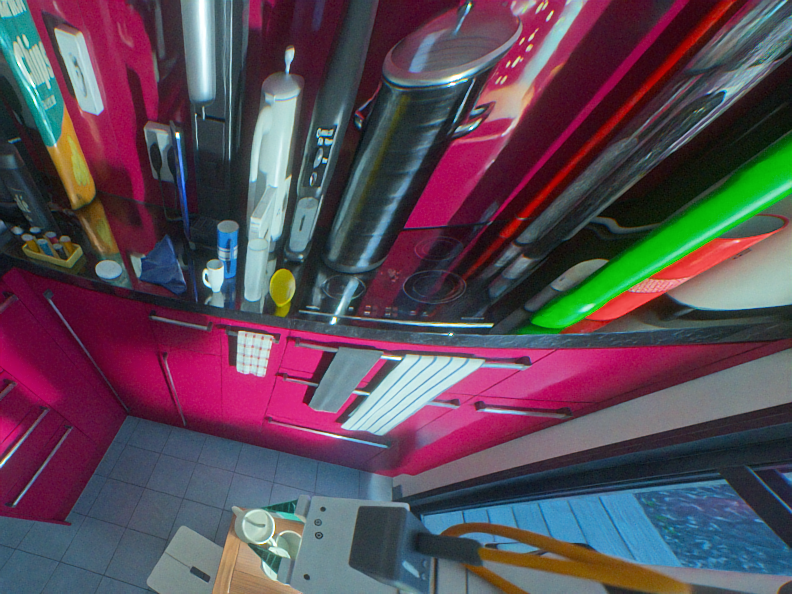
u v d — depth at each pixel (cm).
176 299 69.1
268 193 63.3
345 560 16.8
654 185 72.5
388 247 68.1
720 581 23.9
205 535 127.9
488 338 59.4
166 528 129.8
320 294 68.0
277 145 63.3
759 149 62.9
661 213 68.7
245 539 25.6
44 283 81.4
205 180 71.8
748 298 53.7
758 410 58.4
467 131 54.1
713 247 50.3
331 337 67.9
